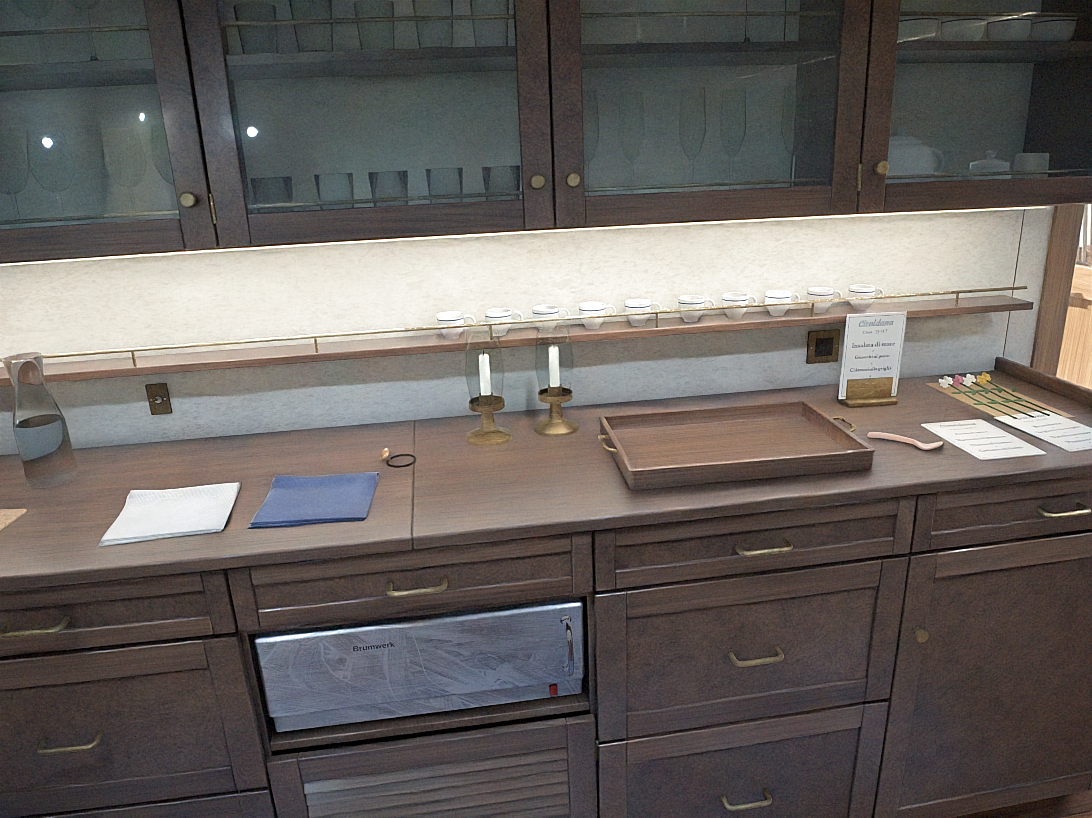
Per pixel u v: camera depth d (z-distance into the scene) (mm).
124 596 1213
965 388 1846
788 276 1820
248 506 1376
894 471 1410
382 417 1777
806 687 1484
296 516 1318
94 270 1585
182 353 1660
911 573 1433
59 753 1290
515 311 1700
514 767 1444
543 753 1442
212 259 1614
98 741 1260
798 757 1543
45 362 1626
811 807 1594
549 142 1374
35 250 1301
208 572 1221
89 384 1654
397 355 1635
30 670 1228
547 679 1398
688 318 1748
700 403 1822
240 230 1342
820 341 1875
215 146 1294
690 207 1450
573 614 1363
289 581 1249
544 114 1358
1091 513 1458
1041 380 1827
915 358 1939
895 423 1645
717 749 1495
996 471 1391
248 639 1292
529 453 1565
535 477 1450
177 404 1697
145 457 1625
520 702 1448
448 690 1373
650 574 1346
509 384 1799
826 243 1808
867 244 1825
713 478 1388
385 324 1712
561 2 1305
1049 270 1918
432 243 1673
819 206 1487
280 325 1678
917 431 1596
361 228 1372
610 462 1505
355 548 1235
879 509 1378
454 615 1336
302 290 1662
